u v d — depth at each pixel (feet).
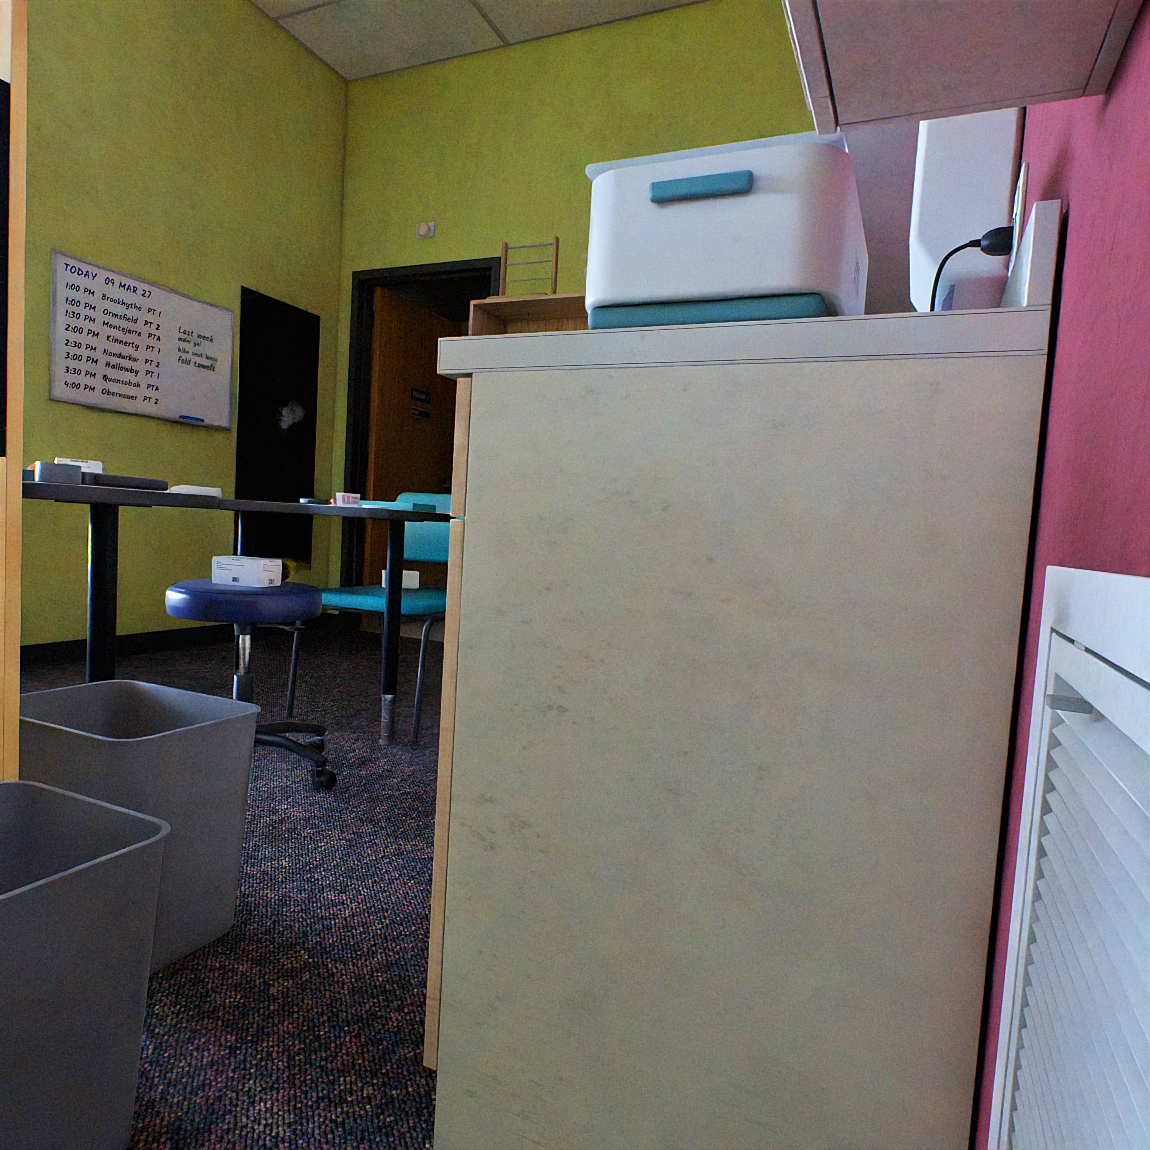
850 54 1.515
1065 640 1.438
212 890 4.097
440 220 14.243
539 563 2.559
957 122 3.427
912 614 2.101
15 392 3.210
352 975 3.925
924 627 2.090
